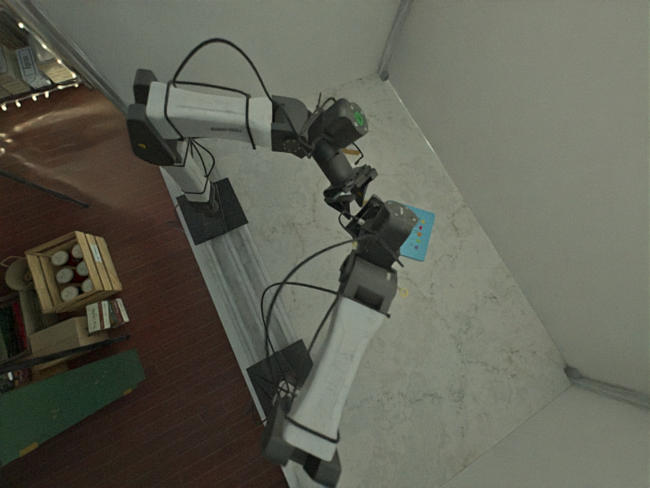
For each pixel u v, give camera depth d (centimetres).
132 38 51.9
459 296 79.9
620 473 50.9
